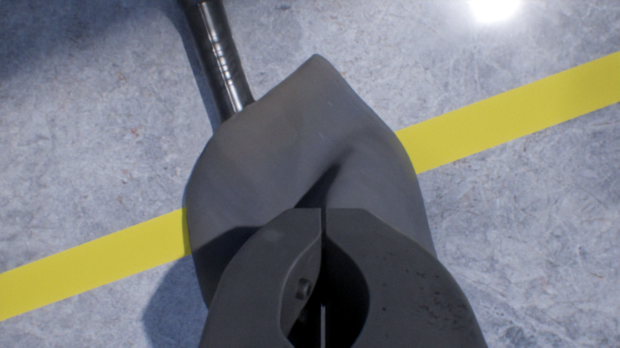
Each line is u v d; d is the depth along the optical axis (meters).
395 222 0.227
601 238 0.289
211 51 0.246
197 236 0.252
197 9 0.245
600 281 0.292
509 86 0.278
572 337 0.297
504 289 0.293
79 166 0.284
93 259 0.291
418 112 0.280
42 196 0.287
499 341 0.297
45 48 0.276
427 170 0.284
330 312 0.149
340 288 0.136
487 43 0.275
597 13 0.272
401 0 0.272
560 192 0.285
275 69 0.277
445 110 0.280
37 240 0.290
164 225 0.288
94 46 0.275
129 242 0.290
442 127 0.281
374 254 0.125
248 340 0.096
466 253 0.290
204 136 0.282
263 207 0.244
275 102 0.251
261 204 0.244
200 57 0.251
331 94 0.272
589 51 0.275
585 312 0.295
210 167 0.246
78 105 0.280
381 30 0.274
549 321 0.296
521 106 0.279
